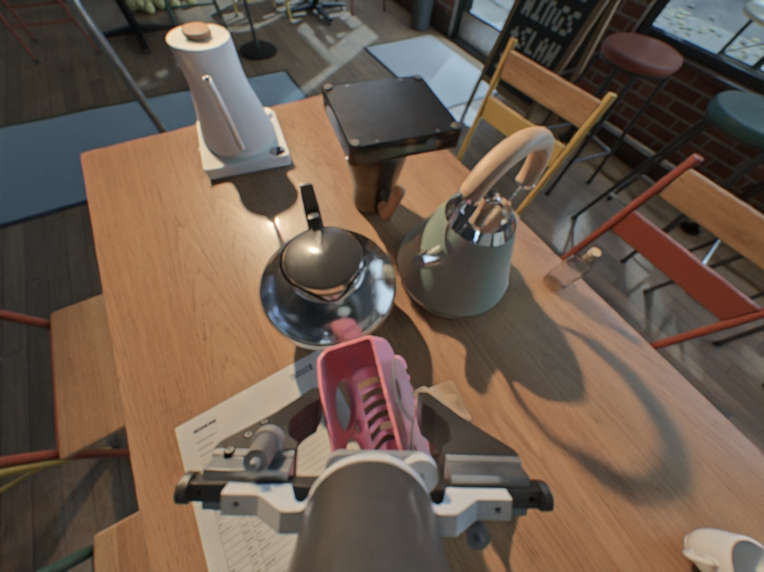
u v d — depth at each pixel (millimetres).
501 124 888
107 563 480
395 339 415
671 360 1231
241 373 376
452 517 109
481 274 358
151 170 546
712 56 1440
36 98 1794
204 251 465
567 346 430
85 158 549
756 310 556
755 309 556
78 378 616
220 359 383
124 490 879
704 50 1468
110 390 609
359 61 2345
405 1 2948
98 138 1644
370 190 465
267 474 122
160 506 304
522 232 538
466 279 364
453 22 2616
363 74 2245
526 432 366
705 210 566
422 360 403
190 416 347
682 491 347
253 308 423
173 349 385
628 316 1325
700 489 349
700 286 616
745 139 974
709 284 601
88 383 613
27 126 1650
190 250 464
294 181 560
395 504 87
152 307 412
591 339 439
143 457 324
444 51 2539
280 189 547
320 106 695
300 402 185
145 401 352
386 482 96
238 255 466
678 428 383
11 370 1021
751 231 525
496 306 455
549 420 376
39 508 844
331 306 313
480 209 333
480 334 429
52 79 1906
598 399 394
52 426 947
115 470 902
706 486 351
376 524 78
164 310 411
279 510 107
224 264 456
